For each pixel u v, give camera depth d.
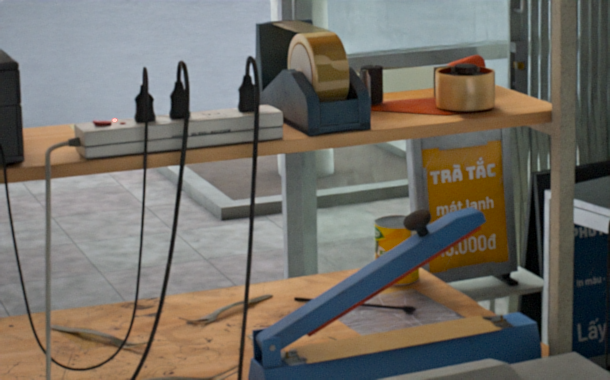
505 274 3.578
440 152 3.515
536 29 3.885
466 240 3.536
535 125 2.145
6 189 1.782
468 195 3.541
